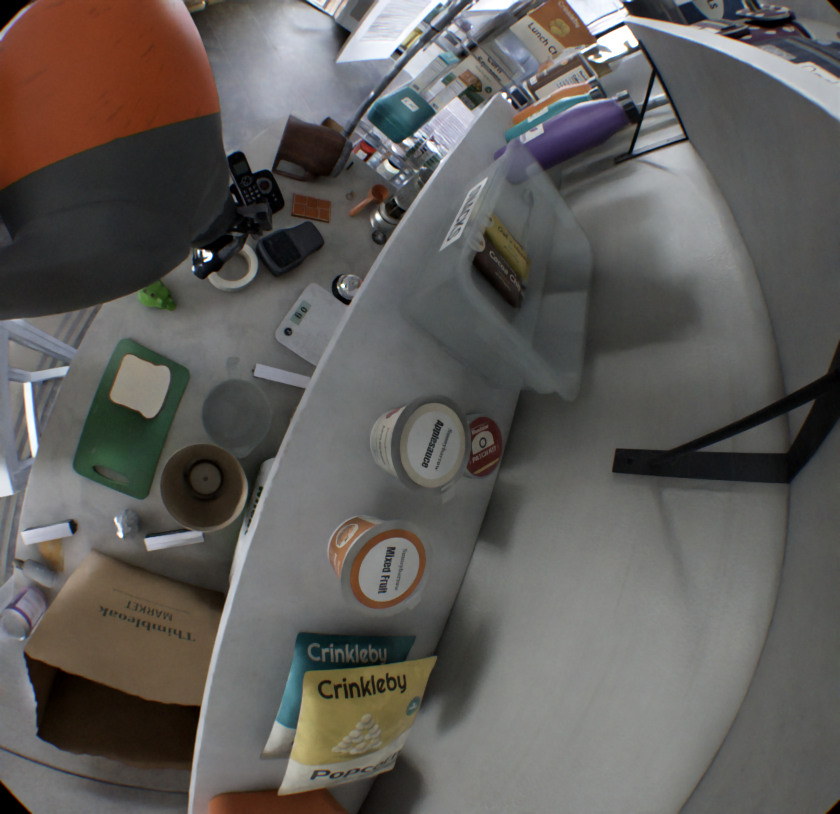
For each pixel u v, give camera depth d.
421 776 0.202
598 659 0.184
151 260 0.098
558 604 0.237
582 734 0.150
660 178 0.343
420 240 0.295
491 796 0.150
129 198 0.073
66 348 0.537
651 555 0.200
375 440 0.243
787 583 0.096
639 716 0.132
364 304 0.255
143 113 0.054
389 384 0.270
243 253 0.550
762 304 0.190
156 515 0.446
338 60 1.485
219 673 0.155
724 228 0.240
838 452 0.064
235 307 0.561
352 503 0.243
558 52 0.507
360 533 0.204
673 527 0.197
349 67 1.597
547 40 0.524
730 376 0.203
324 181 0.677
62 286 0.066
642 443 0.250
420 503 0.288
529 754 0.164
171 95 0.058
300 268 0.652
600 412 0.299
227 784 0.121
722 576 0.149
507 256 0.365
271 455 0.611
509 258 0.367
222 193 0.167
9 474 0.244
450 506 0.312
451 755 0.203
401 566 0.210
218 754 0.130
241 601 0.179
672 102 0.270
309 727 0.137
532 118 0.369
